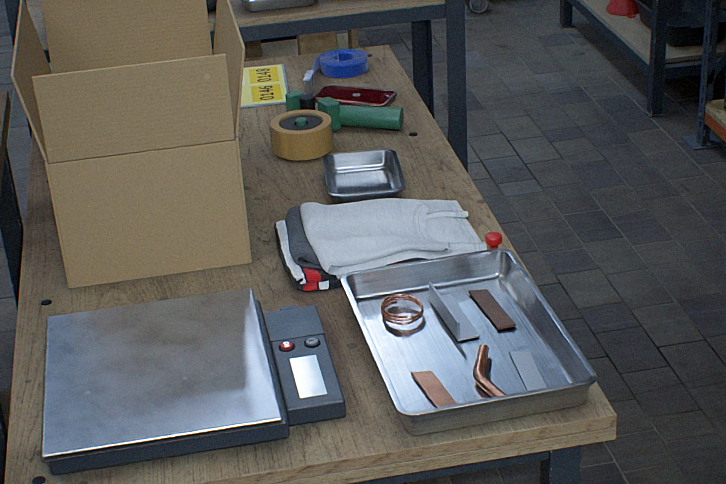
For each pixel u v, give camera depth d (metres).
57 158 1.763
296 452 1.498
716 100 4.101
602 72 4.736
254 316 1.671
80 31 2.039
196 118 1.770
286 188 2.100
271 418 1.478
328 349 1.629
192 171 1.809
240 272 1.870
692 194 3.861
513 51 4.976
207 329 1.650
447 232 1.924
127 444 1.455
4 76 5.042
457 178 2.097
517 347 1.658
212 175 1.817
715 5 3.958
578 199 3.873
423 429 1.504
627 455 2.814
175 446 1.481
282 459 1.489
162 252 1.858
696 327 3.239
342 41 4.793
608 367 3.105
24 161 4.335
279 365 1.602
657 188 3.906
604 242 3.635
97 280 1.859
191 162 1.803
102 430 1.475
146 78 1.723
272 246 1.933
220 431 1.471
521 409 1.522
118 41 2.055
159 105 1.749
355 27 2.671
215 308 1.694
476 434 1.509
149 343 1.629
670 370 3.080
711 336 3.200
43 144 1.769
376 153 2.137
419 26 3.062
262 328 1.668
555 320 1.638
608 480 2.745
